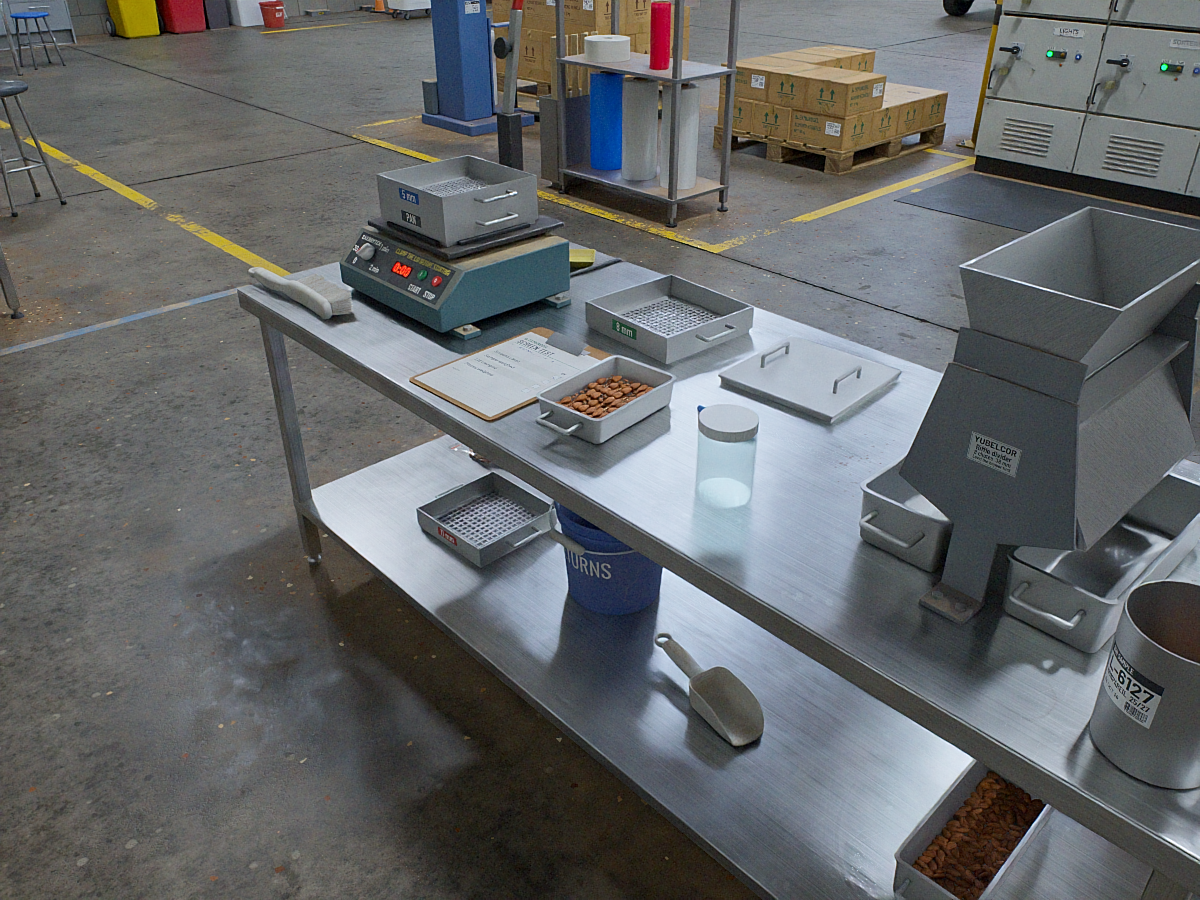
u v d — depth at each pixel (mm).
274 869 1747
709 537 1331
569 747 1993
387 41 10647
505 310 1989
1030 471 1088
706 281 4301
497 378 1745
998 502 1132
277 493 2816
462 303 1904
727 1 14140
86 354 3638
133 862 1759
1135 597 983
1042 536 1106
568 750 1986
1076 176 5512
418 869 1747
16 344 3716
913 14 12791
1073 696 1073
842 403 1640
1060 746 1011
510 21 1971
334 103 7706
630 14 6913
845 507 1395
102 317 3945
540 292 2037
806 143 5922
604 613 2043
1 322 3900
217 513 2727
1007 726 1035
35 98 7877
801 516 1375
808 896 1480
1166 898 973
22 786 1907
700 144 6521
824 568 1272
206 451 3022
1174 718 918
